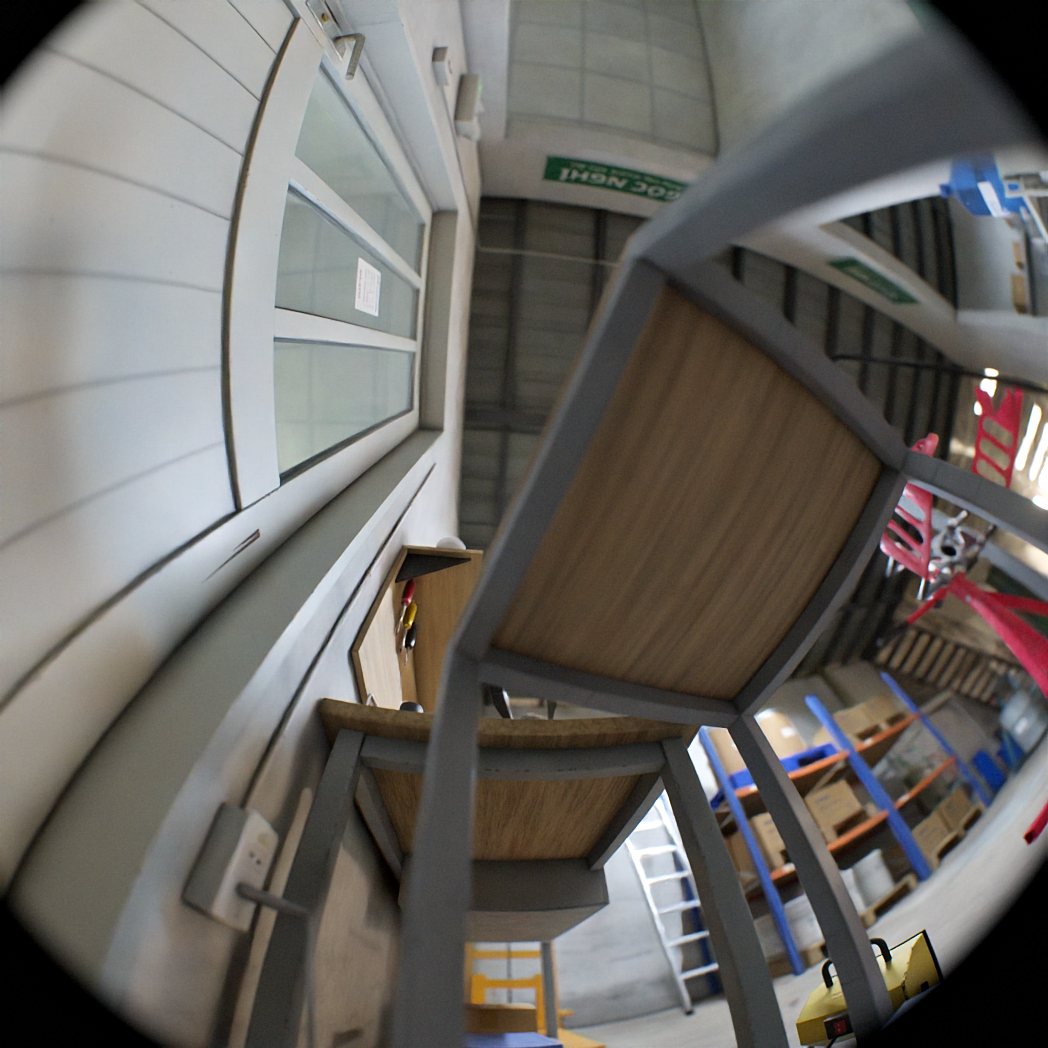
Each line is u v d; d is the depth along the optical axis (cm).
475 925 60.2
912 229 207.8
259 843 20.7
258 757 29.4
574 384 30.2
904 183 69.9
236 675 30.4
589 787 52.1
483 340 272.1
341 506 75.9
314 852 27.4
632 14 143.5
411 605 94.5
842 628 374.8
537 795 52.5
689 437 33.9
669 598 39.9
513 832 58.4
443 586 103.6
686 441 34.1
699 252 20.0
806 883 18.6
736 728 43.3
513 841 60.3
